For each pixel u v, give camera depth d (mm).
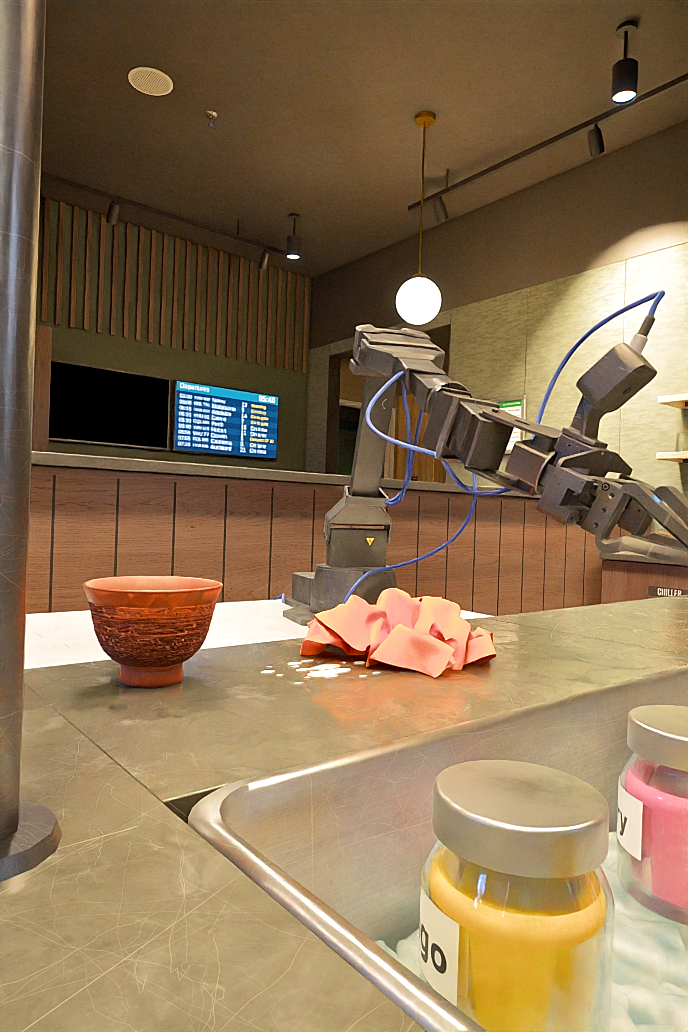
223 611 1065
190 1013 154
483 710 402
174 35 2782
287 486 1950
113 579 467
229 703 398
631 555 2801
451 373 4390
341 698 417
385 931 325
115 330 4617
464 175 3845
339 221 4511
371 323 5027
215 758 310
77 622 923
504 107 3195
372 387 922
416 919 339
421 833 340
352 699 416
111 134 3543
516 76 2967
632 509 541
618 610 872
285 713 383
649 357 3359
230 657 521
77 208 4420
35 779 280
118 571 1642
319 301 5547
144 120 3404
